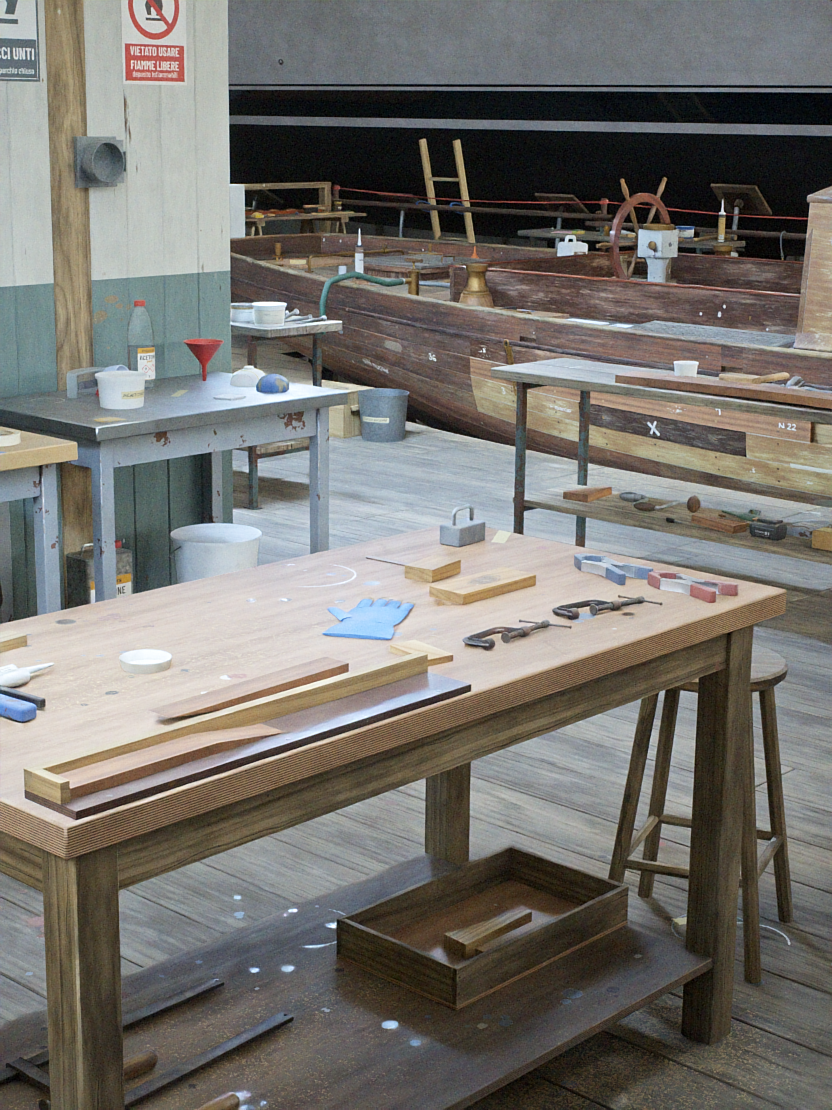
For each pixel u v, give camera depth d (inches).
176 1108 115.53
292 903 162.56
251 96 799.98
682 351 346.73
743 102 657.89
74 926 91.04
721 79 657.87
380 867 170.49
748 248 740.26
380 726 102.60
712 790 134.38
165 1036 124.45
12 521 218.77
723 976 138.08
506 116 719.84
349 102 765.14
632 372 266.34
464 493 336.60
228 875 168.31
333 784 103.52
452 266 433.25
